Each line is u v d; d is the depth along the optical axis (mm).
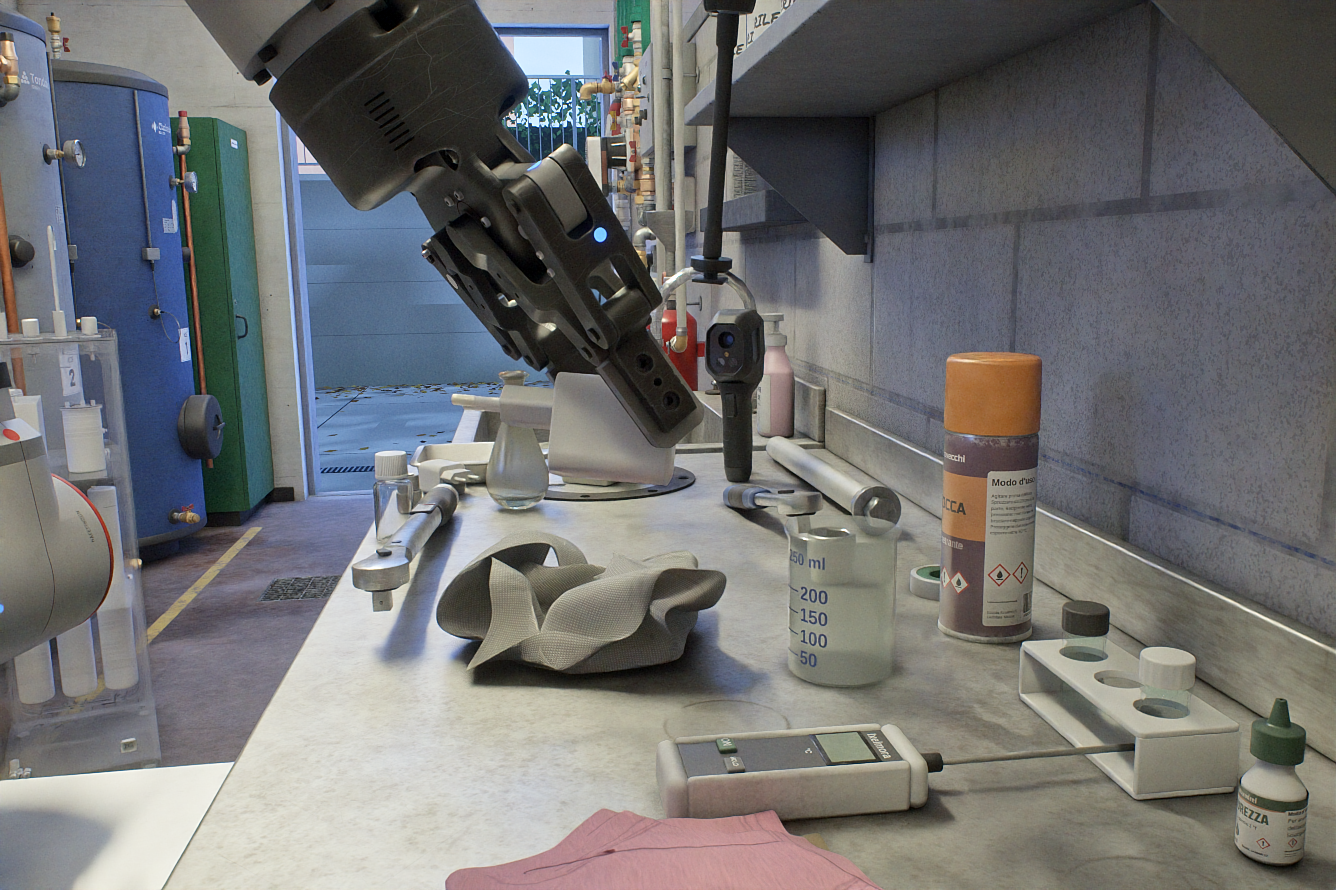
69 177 3947
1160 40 735
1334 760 577
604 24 5317
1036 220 921
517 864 473
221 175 4724
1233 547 678
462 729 637
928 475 1150
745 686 694
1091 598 822
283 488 5482
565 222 328
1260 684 633
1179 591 710
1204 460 704
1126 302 788
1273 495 640
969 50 913
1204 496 706
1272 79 492
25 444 669
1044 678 666
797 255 1729
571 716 652
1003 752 596
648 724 639
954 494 763
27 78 3097
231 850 509
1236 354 668
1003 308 991
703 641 777
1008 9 762
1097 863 486
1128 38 773
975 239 1047
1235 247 665
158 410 4261
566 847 483
